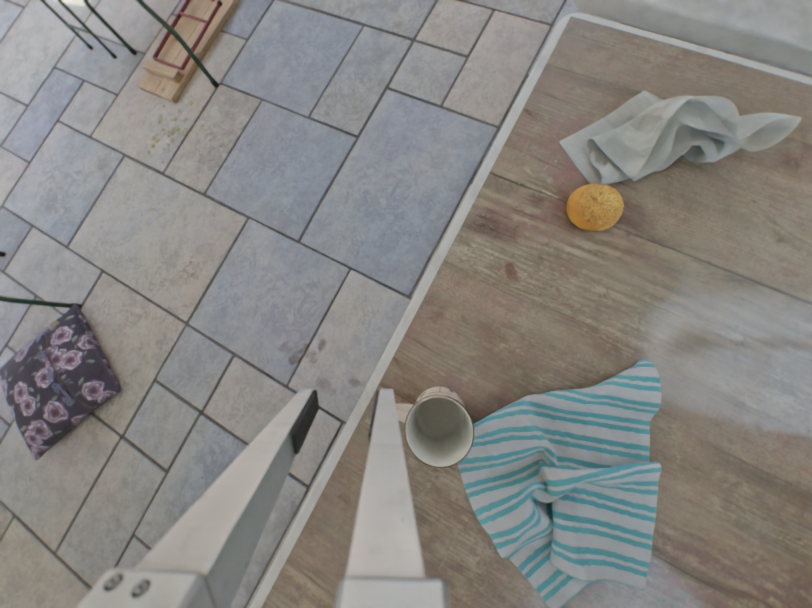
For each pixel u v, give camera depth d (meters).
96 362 1.326
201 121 1.552
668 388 0.418
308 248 1.357
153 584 0.071
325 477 0.462
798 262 0.420
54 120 1.701
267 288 1.350
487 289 0.473
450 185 1.312
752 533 0.378
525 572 0.404
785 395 0.397
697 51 0.490
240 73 1.569
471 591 0.410
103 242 1.514
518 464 0.422
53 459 1.358
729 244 0.436
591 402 0.410
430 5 1.477
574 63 0.515
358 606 0.066
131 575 0.072
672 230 0.450
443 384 0.459
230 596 0.085
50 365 1.283
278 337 1.306
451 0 1.467
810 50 0.470
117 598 0.068
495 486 0.425
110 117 1.643
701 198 0.452
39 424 1.267
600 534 0.398
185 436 1.292
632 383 0.403
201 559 0.079
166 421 1.314
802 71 0.496
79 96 1.703
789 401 0.396
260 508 0.103
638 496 0.399
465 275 0.481
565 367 0.440
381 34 1.488
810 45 0.468
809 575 0.363
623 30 0.514
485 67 1.381
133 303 1.431
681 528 0.390
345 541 0.442
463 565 0.417
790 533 0.373
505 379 0.448
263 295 1.347
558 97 0.508
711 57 0.484
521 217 0.484
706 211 0.448
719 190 0.450
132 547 1.245
